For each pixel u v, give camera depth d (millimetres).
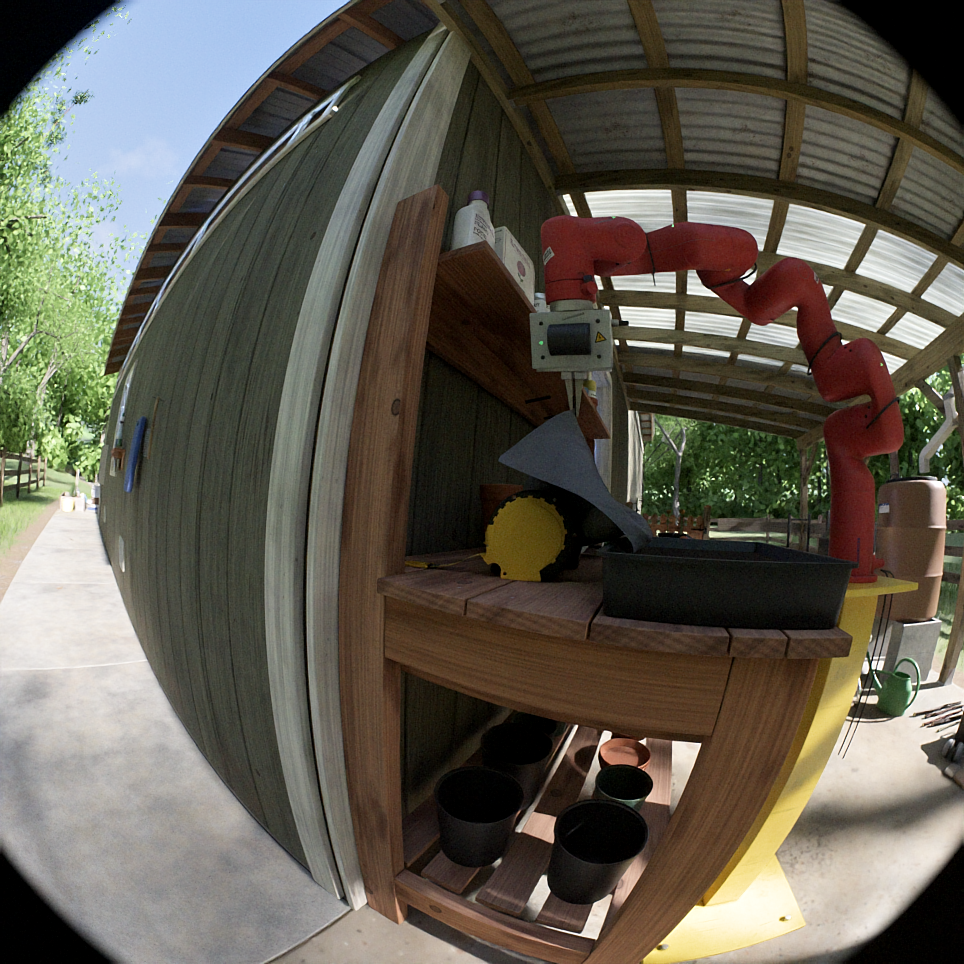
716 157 939
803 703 186
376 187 510
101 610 1414
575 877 313
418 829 502
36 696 448
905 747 415
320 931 281
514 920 285
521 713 869
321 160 696
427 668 373
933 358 887
